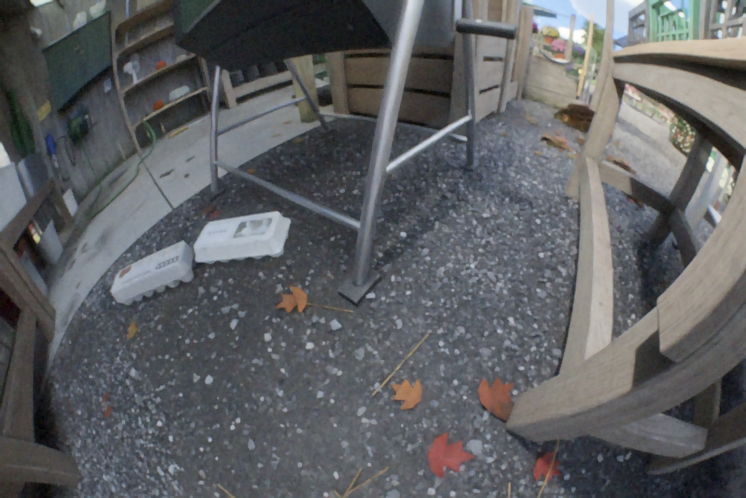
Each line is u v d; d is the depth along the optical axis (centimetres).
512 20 88.6
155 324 39.9
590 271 30.0
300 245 56.1
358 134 104.2
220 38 33.3
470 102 55.8
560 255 52.6
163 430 24.9
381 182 36.5
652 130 235.8
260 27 29.0
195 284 48.1
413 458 27.5
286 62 70.9
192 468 21.8
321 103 144.2
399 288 47.6
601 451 23.0
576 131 125.1
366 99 110.9
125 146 145.7
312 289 47.2
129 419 23.3
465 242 55.9
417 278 49.2
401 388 34.0
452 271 50.2
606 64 37.4
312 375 36.0
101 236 63.9
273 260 53.0
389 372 36.6
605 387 13.2
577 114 122.6
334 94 114.7
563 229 58.4
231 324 40.8
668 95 12.1
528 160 86.2
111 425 19.6
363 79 103.3
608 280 27.5
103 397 23.2
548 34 289.0
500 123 118.6
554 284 47.0
